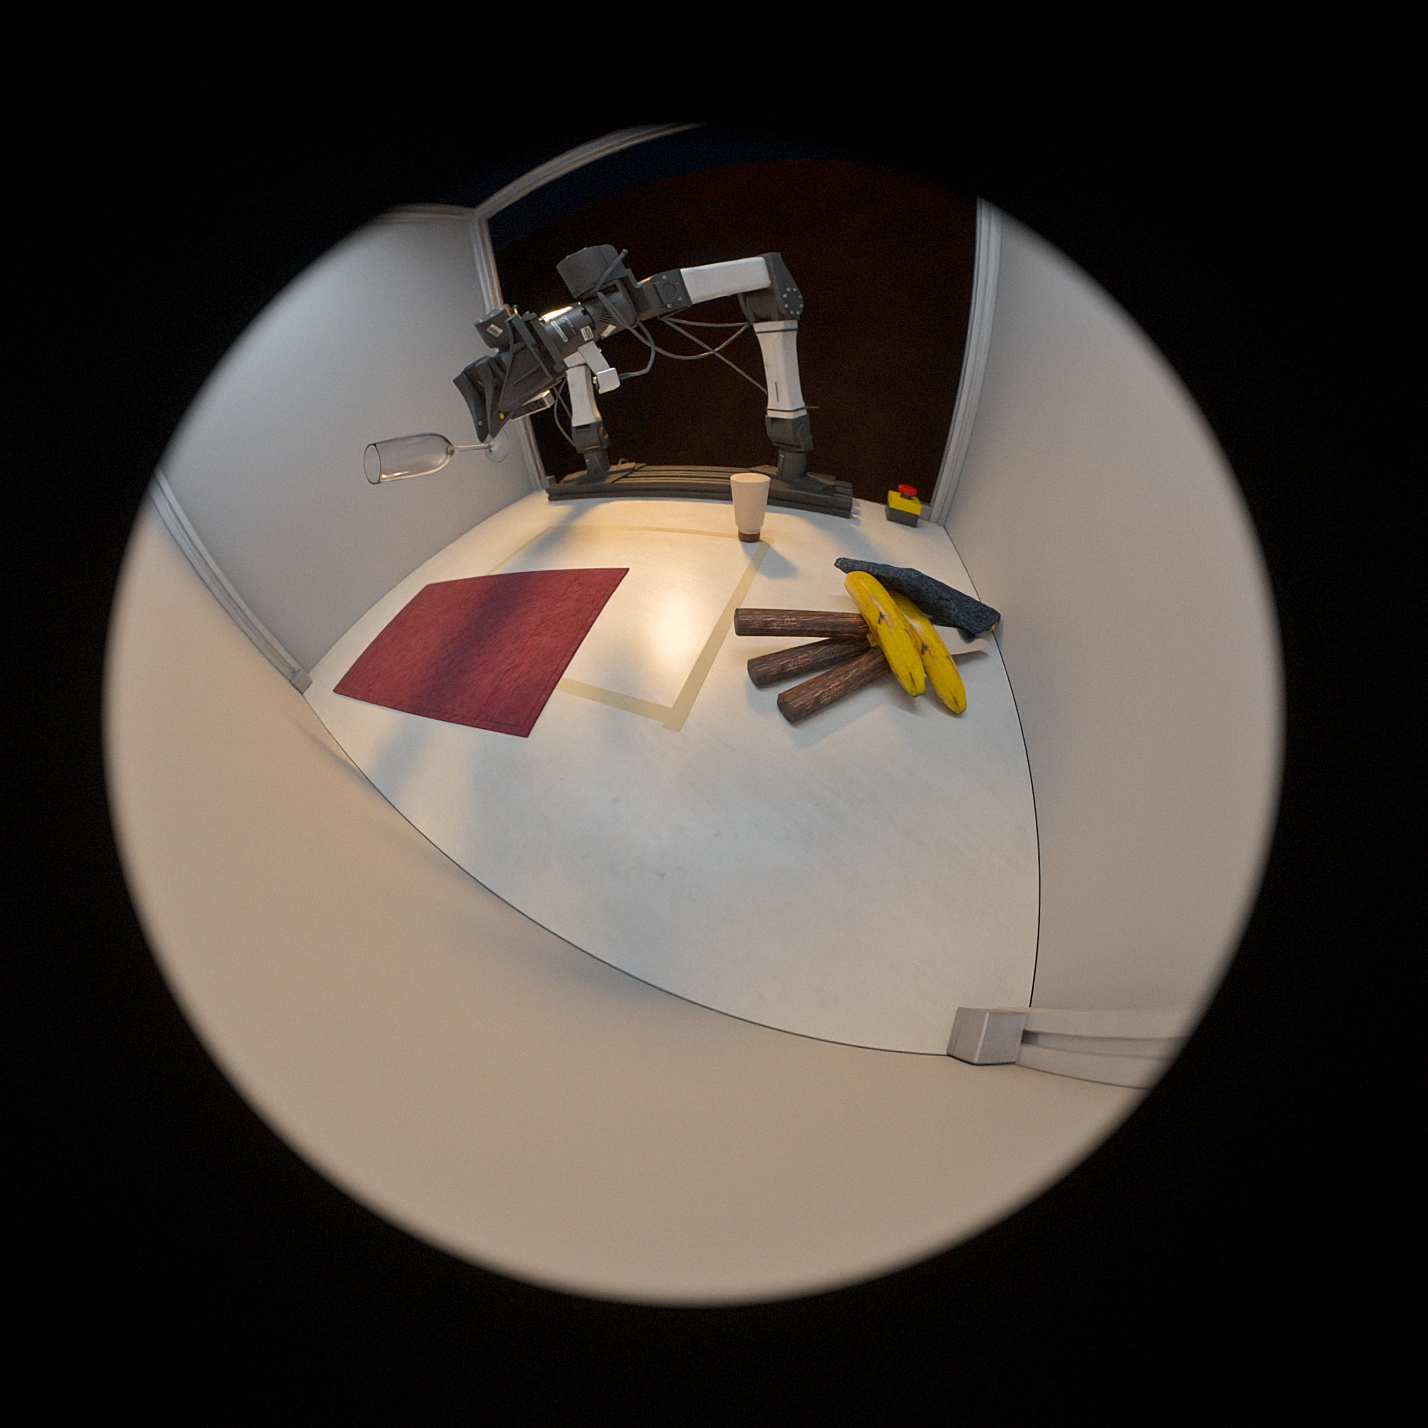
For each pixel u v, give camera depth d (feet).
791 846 0.769
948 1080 0.261
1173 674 0.269
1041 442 0.673
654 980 0.603
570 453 9.410
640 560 1.648
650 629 1.287
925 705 0.983
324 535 1.316
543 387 0.993
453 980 0.221
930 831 0.742
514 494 2.832
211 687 0.220
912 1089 0.243
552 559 1.783
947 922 0.596
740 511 1.542
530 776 0.932
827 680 0.973
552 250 3.351
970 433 1.330
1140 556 0.338
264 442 0.595
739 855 0.767
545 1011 0.268
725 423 7.337
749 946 0.638
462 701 1.124
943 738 0.903
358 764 0.993
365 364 0.895
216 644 0.351
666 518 1.998
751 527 1.602
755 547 1.661
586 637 1.292
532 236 2.840
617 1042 0.268
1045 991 0.382
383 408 1.241
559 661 1.201
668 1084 0.208
